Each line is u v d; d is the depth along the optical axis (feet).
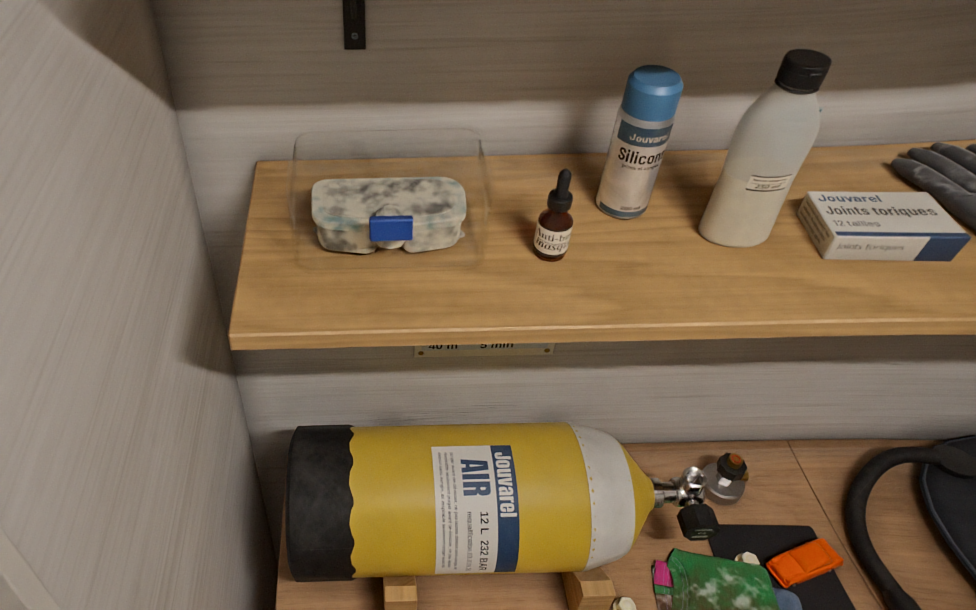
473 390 3.774
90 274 1.776
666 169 2.680
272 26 2.403
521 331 2.132
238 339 2.128
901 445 4.102
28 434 1.440
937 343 3.584
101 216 1.859
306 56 2.477
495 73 2.537
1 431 1.336
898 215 2.318
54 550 1.546
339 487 3.143
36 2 1.522
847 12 2.423
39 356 1.495
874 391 3.846
